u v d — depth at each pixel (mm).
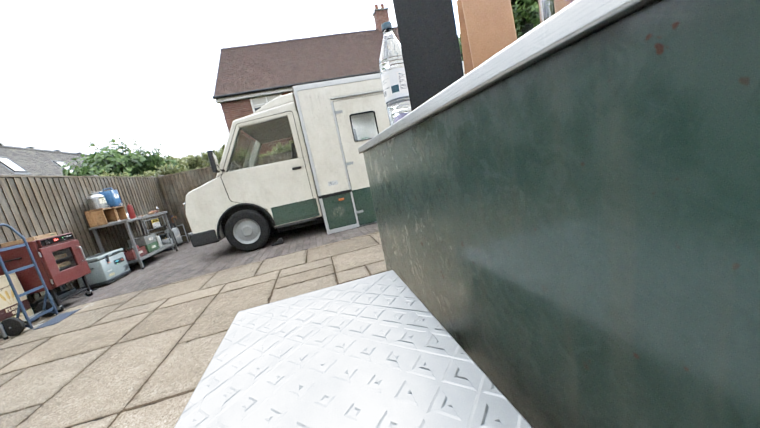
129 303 3111
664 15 138
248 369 354
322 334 400
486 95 285
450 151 384
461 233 409
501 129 275
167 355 1838
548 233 248
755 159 120
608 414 228
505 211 299
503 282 334
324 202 4507
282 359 361
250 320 490
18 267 3138
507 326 347
